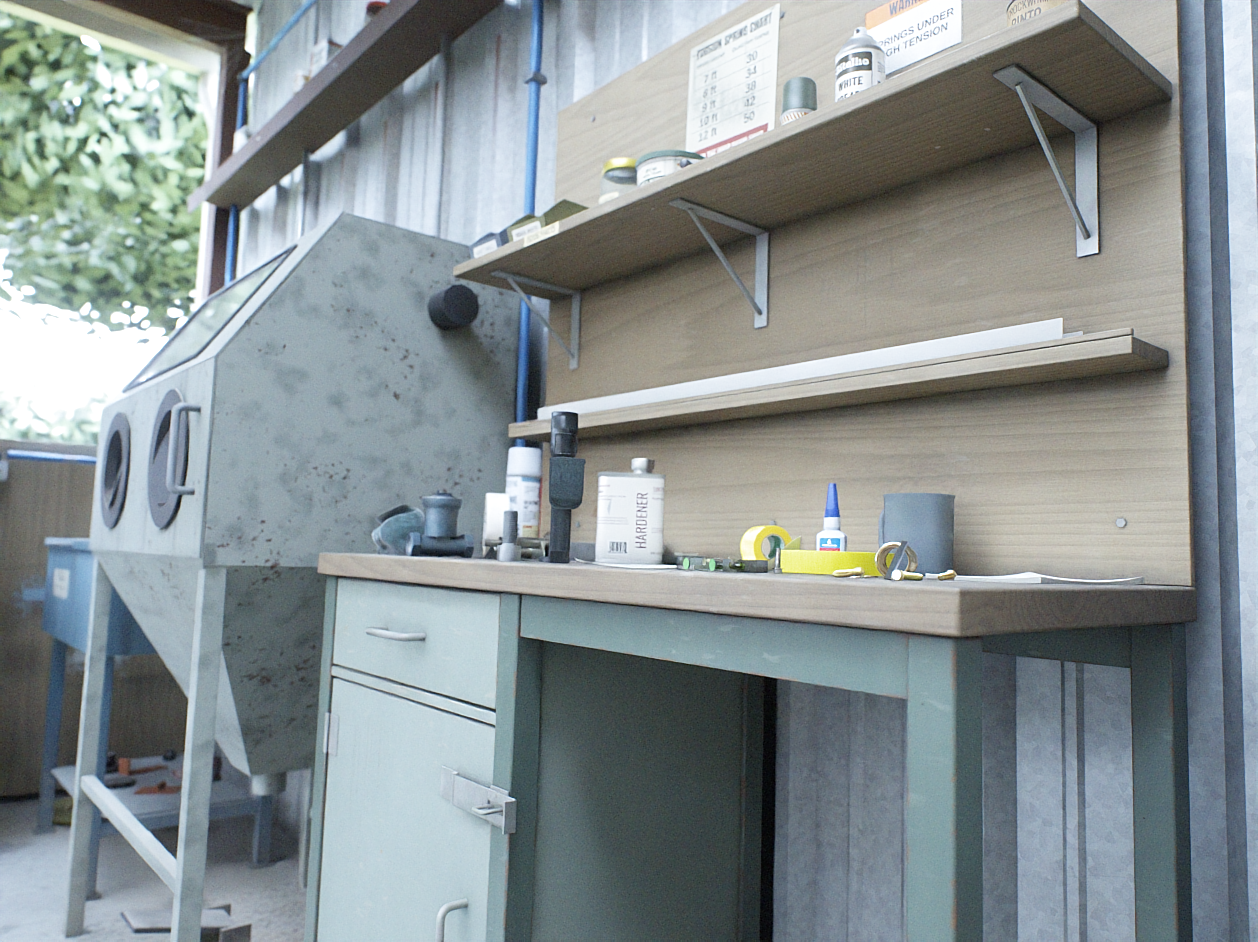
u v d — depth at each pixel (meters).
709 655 0.846
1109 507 0.997
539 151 2.073
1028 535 1.063
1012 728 1.128
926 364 1.078
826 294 1.319
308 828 2.425
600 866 1.152
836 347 1.297
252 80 3.811
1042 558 1.048
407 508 1.438
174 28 3.557
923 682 0.673
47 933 2.090
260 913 2.240
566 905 1.116
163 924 1.791
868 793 1.280
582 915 1.131
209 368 1.530
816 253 1.340
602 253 1.550
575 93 1.932
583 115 1.825
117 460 2.085
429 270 1.778
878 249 1.257
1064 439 1.040
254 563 1.539
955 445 1.143
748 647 0.811
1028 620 0.707
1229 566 0.955
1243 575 0.932
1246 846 0.911
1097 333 0.930
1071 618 0.753
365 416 1.679
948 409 1.155
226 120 3.644
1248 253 0.953
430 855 1.200
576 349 1.769
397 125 2.650
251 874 2.499
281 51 3.555
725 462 1.445
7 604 3.097
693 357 1.521
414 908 1.220
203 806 1.474
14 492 3.125
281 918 2.214
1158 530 0.958
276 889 2.398
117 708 3.291
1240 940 0.919
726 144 1.503
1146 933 0.905
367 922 1.319
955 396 1.149
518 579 1.069
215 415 1.511
